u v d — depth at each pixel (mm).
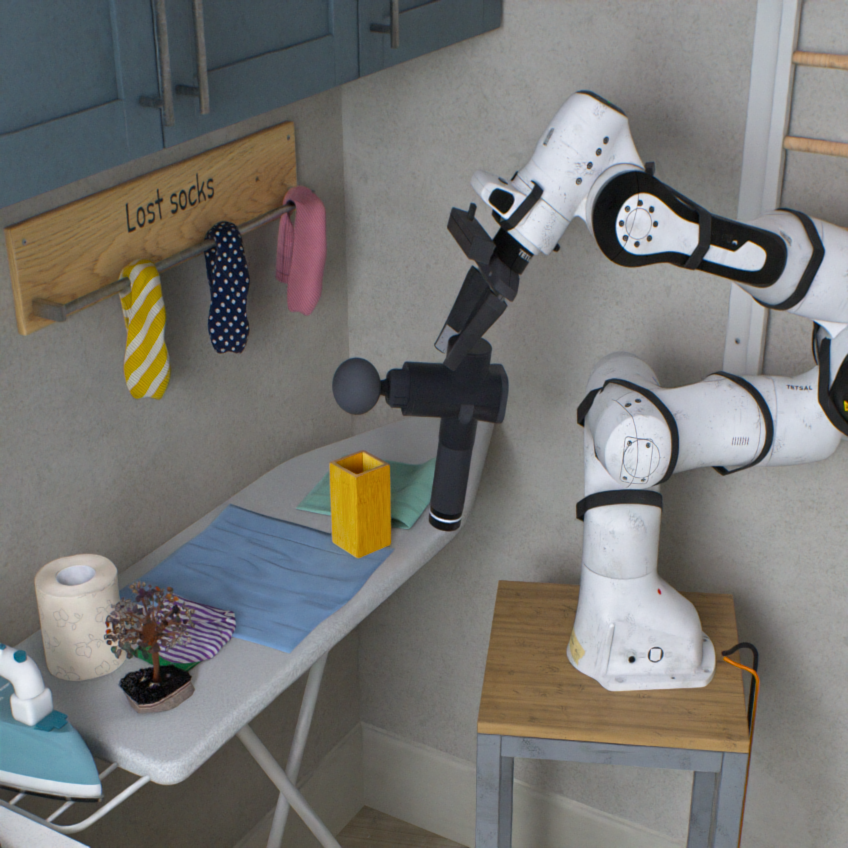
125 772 2372
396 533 2140
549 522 2602
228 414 2398
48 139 1469
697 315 2291
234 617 1934
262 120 2299
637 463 1838
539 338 2461
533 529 2627
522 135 2328
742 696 2023
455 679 2875
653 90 2183
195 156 2162
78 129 1503
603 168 1779
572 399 2474
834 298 1820
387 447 2392
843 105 2046
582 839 2846
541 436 2538
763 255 1756
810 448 1917
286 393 2536
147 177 2068
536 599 2249
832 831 2543
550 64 2254
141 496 2245
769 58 2054
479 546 2709
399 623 2895
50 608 1778
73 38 1478
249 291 2372
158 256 2127
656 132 2207
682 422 1865
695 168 2197
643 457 1834
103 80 1529
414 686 2942
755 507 2371
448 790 2989
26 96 1440
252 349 2416
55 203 1942
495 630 2174
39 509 2050
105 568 1823
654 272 2301
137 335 2035
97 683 1813
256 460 2501
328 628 1921
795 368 2239
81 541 2145
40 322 1945
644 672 2054
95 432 2117
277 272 2385
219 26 1674
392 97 2426
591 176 1770
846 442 2243
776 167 2086
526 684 2052
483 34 2294
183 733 1722
